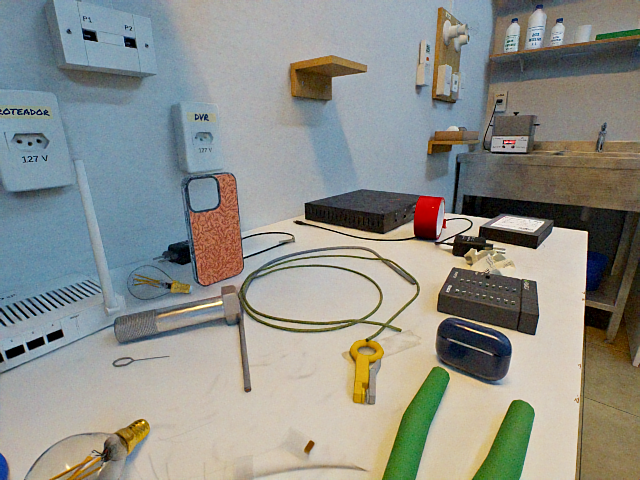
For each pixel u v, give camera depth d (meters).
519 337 0.330
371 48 0.975
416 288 0.440
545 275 0.473
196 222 0.424
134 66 0.457
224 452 0.213
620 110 1.699
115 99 0.483
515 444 0.195
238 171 0.680
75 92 0.444
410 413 0.220
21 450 0.214
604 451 1.023
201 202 0.626
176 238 0.599
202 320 0.346
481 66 1.858
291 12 0.714
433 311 0.382
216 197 0.650
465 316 0.363
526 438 0.203
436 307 0.391
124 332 0.320
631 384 1.298
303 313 0.382
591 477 0.946
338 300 0.411
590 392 1.264
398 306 0.394
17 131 0.405
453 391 0.262
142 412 0.245
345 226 0.735
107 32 0.424
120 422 0.236
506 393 0.258
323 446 0.217
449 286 0.388
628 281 1.451
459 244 0.544
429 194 1.562
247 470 0.201
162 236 0.578
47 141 0.410
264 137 0.718
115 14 0.427
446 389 0.264
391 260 0.515
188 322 0.341
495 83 2.027
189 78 0.565
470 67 1.710
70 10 0.391
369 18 0.941
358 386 0.255
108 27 0.424
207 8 0.567
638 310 1.516
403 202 0.781
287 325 0.358
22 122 0.382
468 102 1.784
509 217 0.701
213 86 0.602
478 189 1.746
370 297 0.417
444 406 0.247
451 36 1.328
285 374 0.284
